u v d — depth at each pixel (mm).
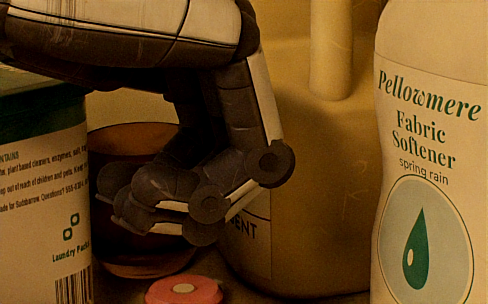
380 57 493
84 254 541
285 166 412
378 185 589
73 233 530
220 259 666
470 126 441
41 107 497
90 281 551
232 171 408
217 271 647
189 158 478
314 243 587
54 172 512
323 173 575
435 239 477
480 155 442
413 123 473
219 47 377
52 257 523
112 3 359
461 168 453
